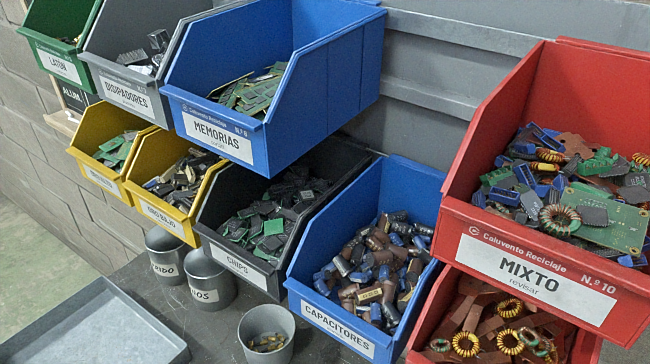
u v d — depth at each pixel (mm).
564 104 448
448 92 543
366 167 640
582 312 301
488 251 323
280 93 406
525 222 332
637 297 272
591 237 324
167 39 595
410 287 557
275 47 598
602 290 283
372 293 520
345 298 550
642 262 319
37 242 2243
